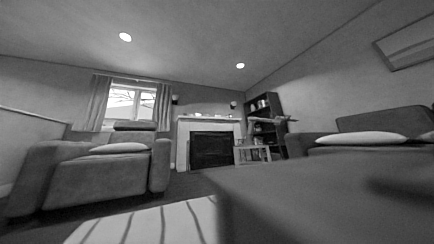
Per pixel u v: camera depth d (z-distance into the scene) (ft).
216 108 9.693
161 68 7.575
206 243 1.623
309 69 6.348
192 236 1.759
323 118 5.631
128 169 3.013
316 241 0.210
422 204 0.306
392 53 3.969
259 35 5.540
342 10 4.616
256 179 0.573
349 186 0.441
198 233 1.813
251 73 8.547
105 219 2.265
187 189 3.681
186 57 6.723
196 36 5.451
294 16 4.762
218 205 0.695
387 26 4.141
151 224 2.072
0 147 3.611
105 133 6.463
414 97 3.596
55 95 6.228
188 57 6.730
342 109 5.046
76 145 3.256
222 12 4.504
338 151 2.730
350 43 4.966
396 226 0.235
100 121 6.386
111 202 3.014
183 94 9.015
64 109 6.171
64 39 5.318
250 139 6.104
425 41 3.468
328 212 0.289
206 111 9.253
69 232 1.975
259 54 6.735
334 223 0.251
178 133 7.276
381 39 4.188
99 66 7.147
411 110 3.123
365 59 4.553
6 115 3.691
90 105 6.235
